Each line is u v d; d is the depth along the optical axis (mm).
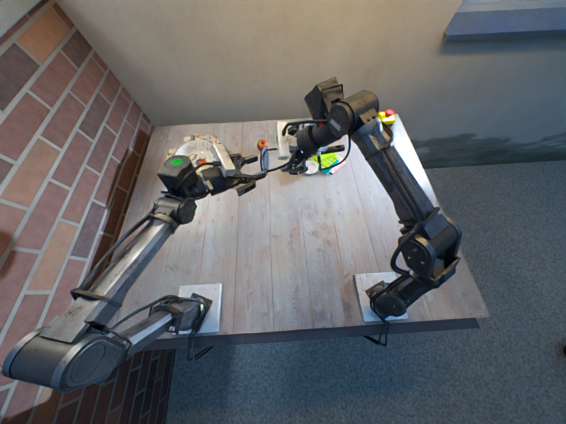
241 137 985
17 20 544
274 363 1195
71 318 259
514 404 1100
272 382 1156
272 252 728
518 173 1782
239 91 1003
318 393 1131
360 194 832
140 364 932
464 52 902
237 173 509
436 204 806
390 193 335
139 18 719
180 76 916
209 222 784
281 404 1113
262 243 743
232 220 787
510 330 1254
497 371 1165
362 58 897
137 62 850
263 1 699
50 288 595
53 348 236
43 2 626
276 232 762
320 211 799
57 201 629
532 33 816
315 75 954
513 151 1653
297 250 730
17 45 554
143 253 340
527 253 1466
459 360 1190
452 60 932
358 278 669
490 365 1177
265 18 743
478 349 1213
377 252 723
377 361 1193
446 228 320
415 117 1239
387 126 363
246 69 907
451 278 680
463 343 1227
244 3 701
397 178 316
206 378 1168
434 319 627
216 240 751
